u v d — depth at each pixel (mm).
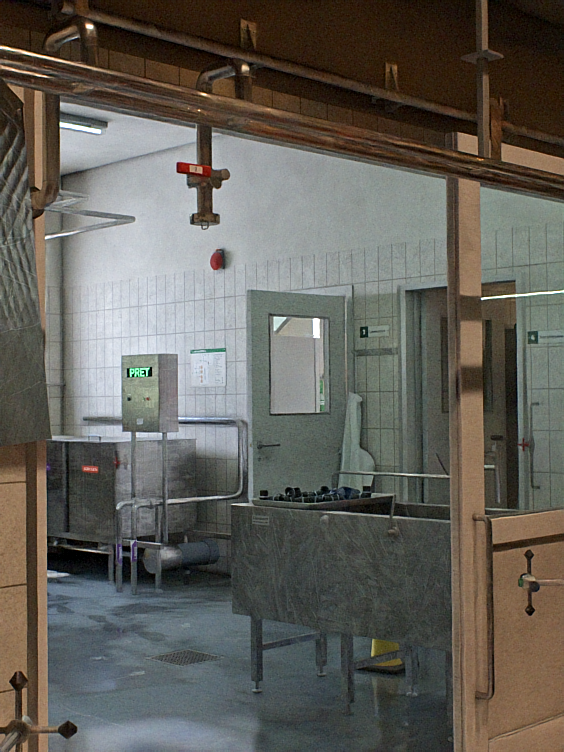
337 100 3712
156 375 8262
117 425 10039
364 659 5064
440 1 4099
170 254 9548
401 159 3379
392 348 7862
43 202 2671
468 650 3960
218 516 9106
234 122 2891
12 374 1192
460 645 3955
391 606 4721
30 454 2891
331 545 4958
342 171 8205
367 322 8030
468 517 3977
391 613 4721
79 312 10451
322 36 3670
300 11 3603
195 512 9105
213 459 9152
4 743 1502
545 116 4550
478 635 4001
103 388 10187
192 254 9351
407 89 3959
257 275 8813
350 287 8127
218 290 9126
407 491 7769
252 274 8852
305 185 8462
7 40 2875
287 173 8594
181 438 9190
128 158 9937
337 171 8239
